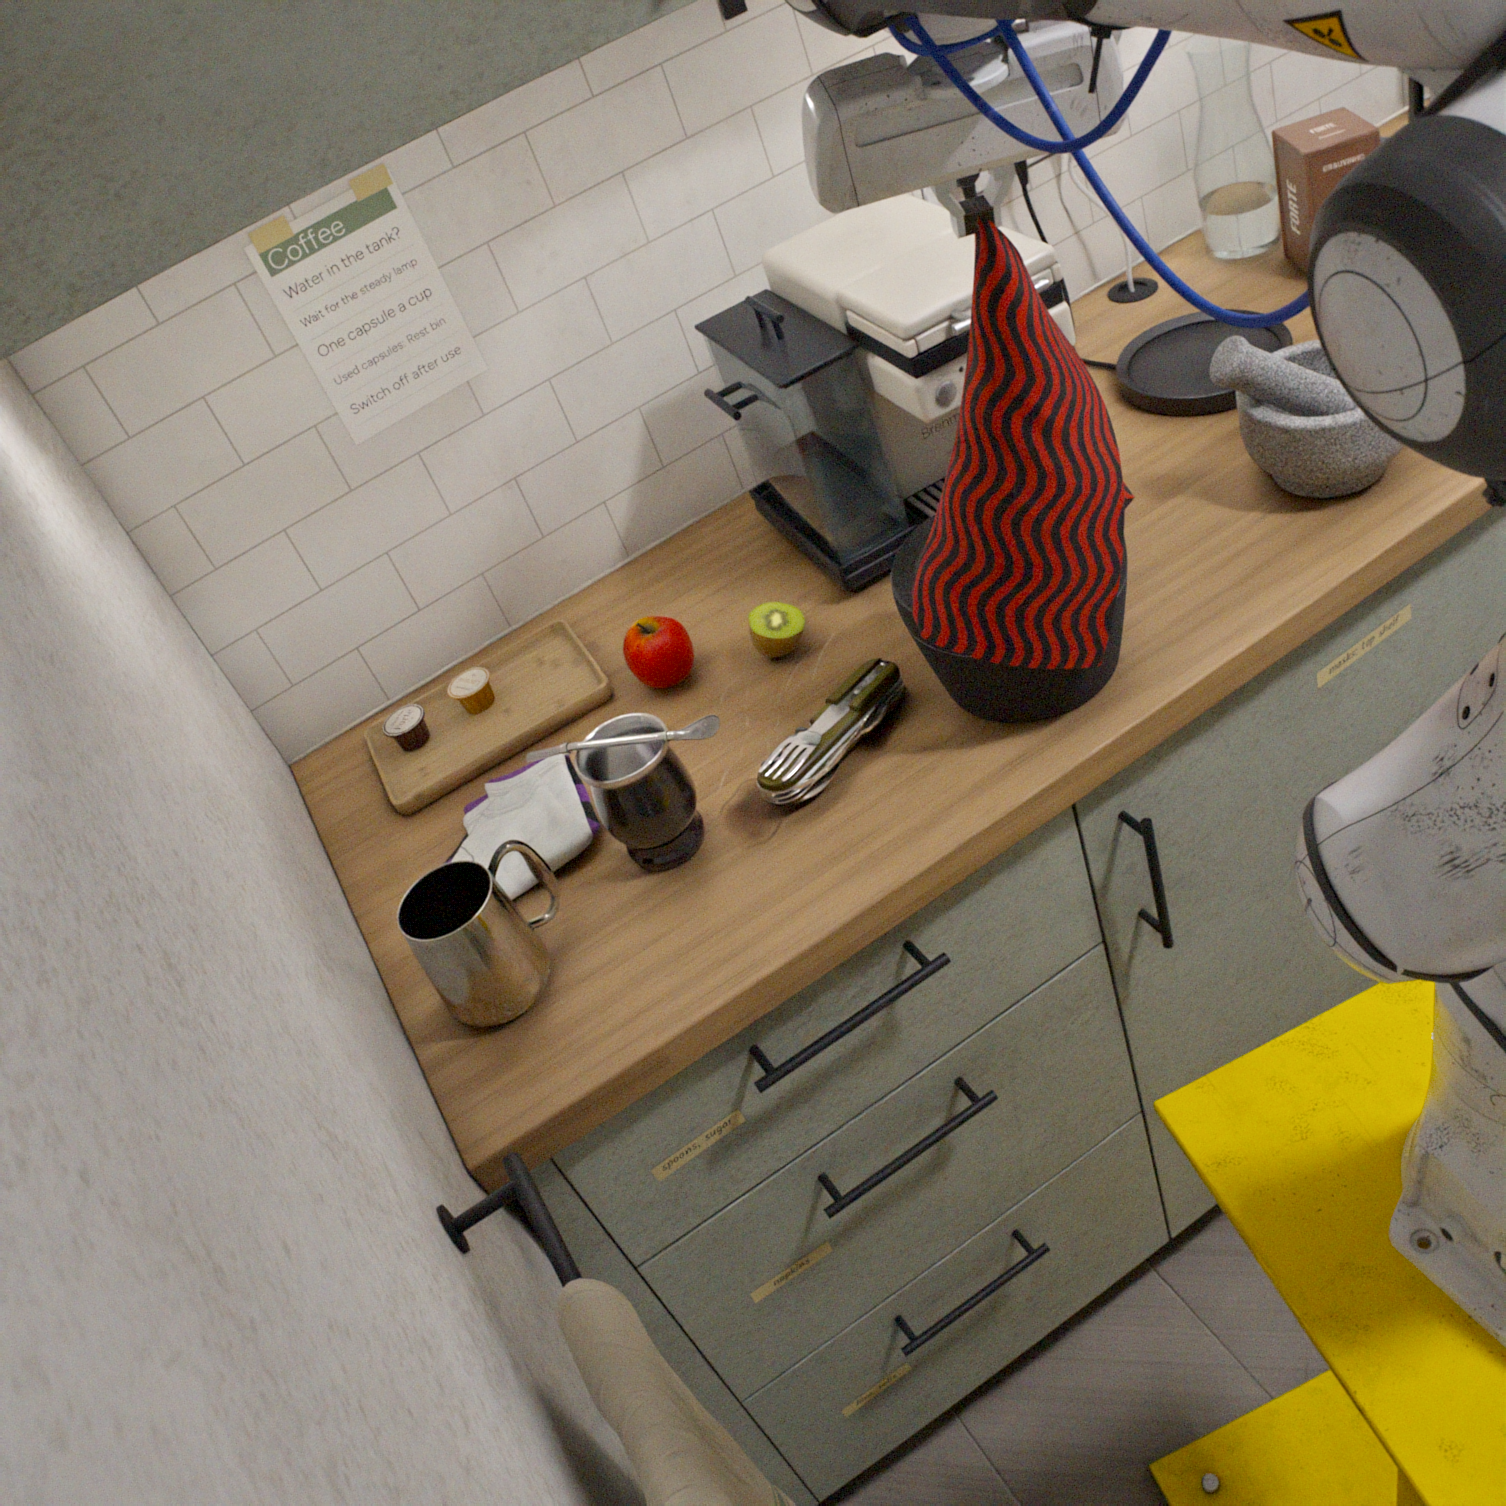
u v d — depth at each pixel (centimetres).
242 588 133.7
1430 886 58.3
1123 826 117.7
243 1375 38.3
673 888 112.4
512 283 132.4
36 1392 27.5
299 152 87.2
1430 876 58.2
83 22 78.2
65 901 48.5
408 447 135.1
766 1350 129.6
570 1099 99.7
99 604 90.8
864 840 109.4
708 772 121.6
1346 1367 79.1
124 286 85.9
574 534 148.0
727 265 141.9
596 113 128.5
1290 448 117.3
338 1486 39.8
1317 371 124.5
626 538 151.2
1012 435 95.4
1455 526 117.7
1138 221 163.4
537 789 123.3
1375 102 172.2
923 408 116.1
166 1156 43.2
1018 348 92.0
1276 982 142.3
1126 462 135.8
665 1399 68.3
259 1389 38.7
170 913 62.0
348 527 135.9
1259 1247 86.2
